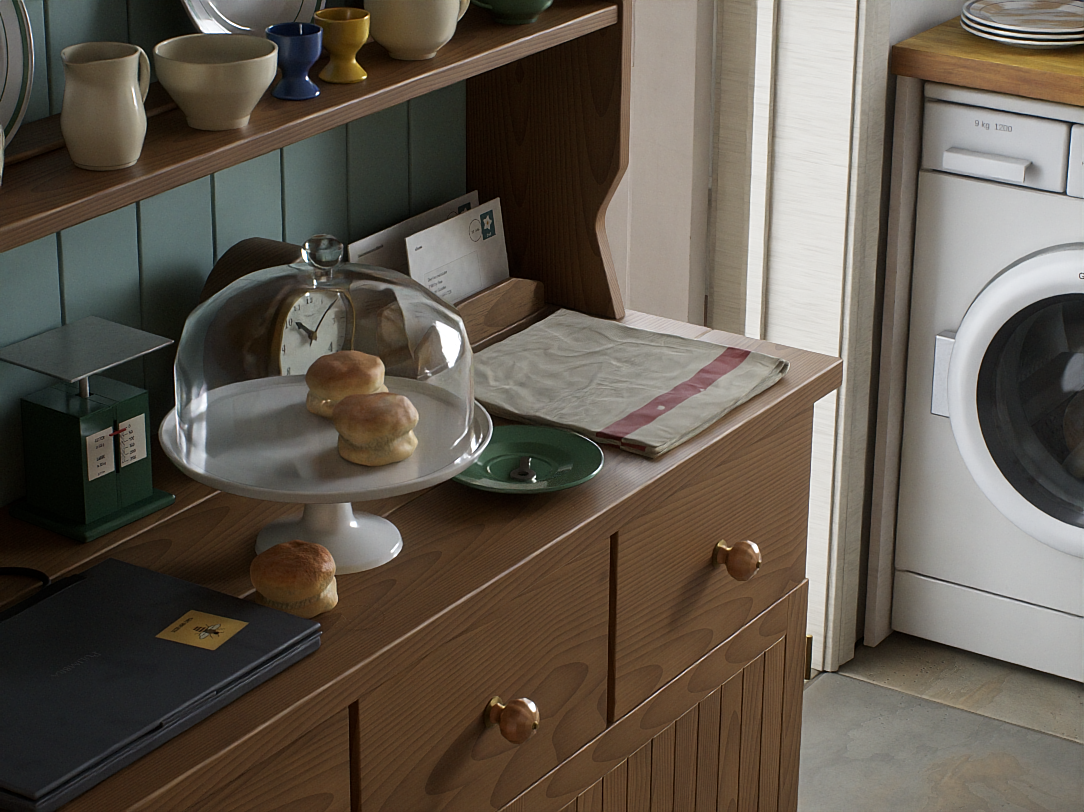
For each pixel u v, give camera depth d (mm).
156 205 2443
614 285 2813
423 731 2217
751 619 2702
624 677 2494
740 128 3749
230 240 2544
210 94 2226
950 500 3922
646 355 2687
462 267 2734
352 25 2378
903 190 3770
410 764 2211
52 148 2197
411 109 2747
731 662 2678
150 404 2495
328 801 2120
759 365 2654
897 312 3840
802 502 2738
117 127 2133
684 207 3776
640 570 2476
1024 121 3670
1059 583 3865
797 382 2651
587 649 2423
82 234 2367
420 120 2764
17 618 2102
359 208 2707
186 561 2258
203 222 2504
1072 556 3840
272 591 2144
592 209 2785
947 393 3827
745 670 2710
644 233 3829
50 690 1992
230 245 2546
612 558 2437
